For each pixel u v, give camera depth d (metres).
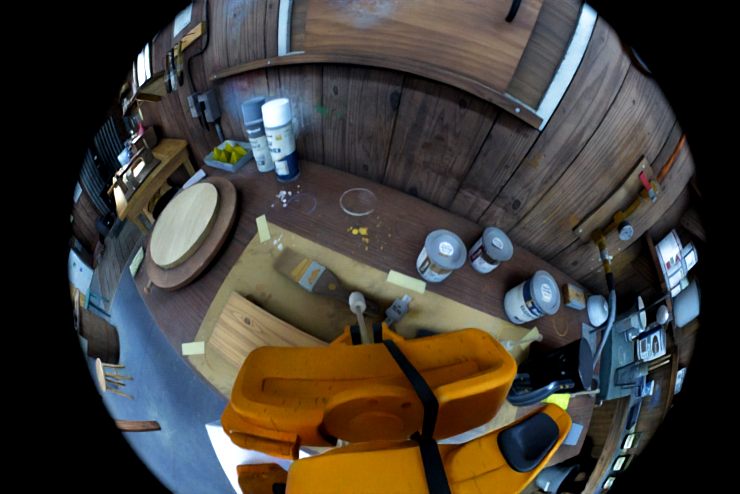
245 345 0.253
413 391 0.092
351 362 0.122
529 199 0.374
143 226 0.480
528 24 0.083
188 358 0.215
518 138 0.281
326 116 0.385
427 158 0.406
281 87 0.326
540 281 0.317
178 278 0.249
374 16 0.155
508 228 0.470
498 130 0.288
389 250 0.407
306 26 0.174
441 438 0.088
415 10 0.134
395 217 0.452
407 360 0.114
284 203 0.423
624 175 0.177
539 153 0.281
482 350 0.123
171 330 0.225
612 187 0.219
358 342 0.178
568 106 0.173
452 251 0.342
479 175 0.388
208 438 0.502
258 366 0.107
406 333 0.332
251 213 0.396
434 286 0.384
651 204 0.147
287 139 0.359
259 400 0.078
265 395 0.083
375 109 0.343
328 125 0.406
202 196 0.327
